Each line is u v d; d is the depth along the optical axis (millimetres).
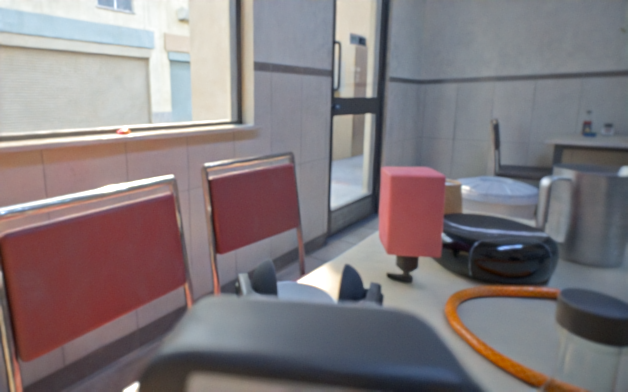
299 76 2194
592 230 626
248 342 55
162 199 799
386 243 558
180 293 1687
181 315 1706
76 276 652
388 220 549
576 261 646
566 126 3054
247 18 1869
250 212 1071
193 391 52
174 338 58
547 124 3136
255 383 51
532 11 3107
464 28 3461
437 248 538
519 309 508
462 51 3497
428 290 562
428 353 53
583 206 629
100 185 1346
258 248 2080
